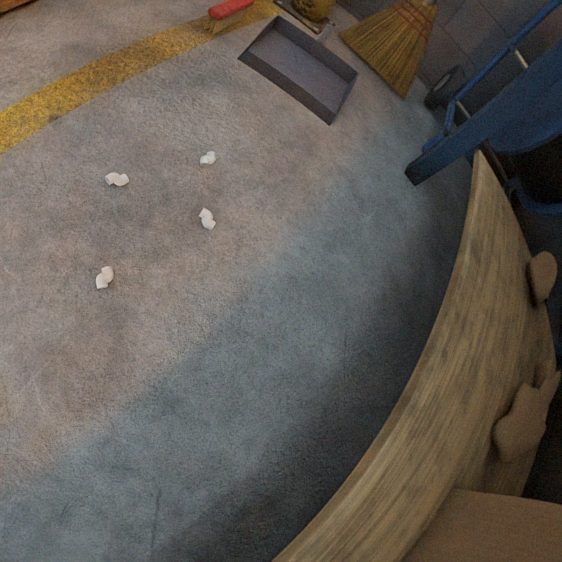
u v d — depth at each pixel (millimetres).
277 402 415
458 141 407
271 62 606
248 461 388
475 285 270
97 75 545
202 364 422
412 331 467
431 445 210
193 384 414
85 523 348
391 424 222
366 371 438
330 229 503
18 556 322
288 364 432
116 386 405
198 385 414
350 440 404
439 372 233
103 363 412
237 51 609
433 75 677
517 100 225
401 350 454
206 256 466
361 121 599
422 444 210
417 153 605
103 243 456
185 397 408
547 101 189
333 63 618
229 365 425
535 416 150
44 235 452
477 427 217
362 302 471
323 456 395
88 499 359
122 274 447
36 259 441
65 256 446
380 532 181
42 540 334
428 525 179
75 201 470
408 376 442
